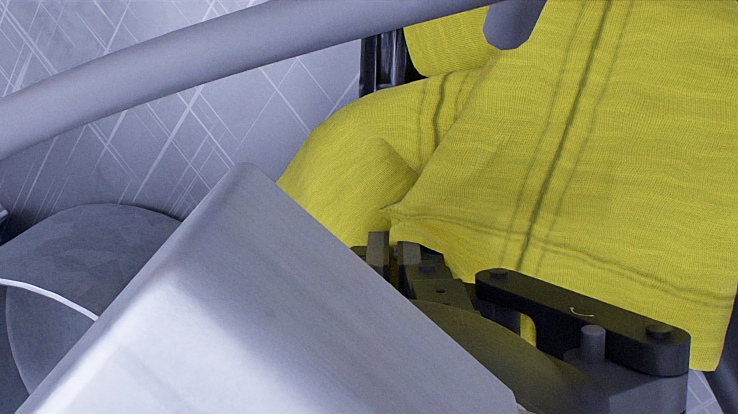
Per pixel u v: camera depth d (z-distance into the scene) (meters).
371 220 0.286
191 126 0.356
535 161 0.241
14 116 0.071
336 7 0.066
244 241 0.067
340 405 0.057
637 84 0.224
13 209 0.431
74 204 0.408
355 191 0.281
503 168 0.245
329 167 0.281
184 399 0.057
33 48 0.382
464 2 0.066
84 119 0.072
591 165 0.237
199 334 0.056
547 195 0.246
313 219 0.083
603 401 0.171
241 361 0.056
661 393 0.185
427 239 0.266
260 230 0.071
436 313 0.149
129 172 0.383
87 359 0.059
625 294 0.254
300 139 0.333
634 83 0.225
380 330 0.072
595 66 0.227
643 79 0.224
